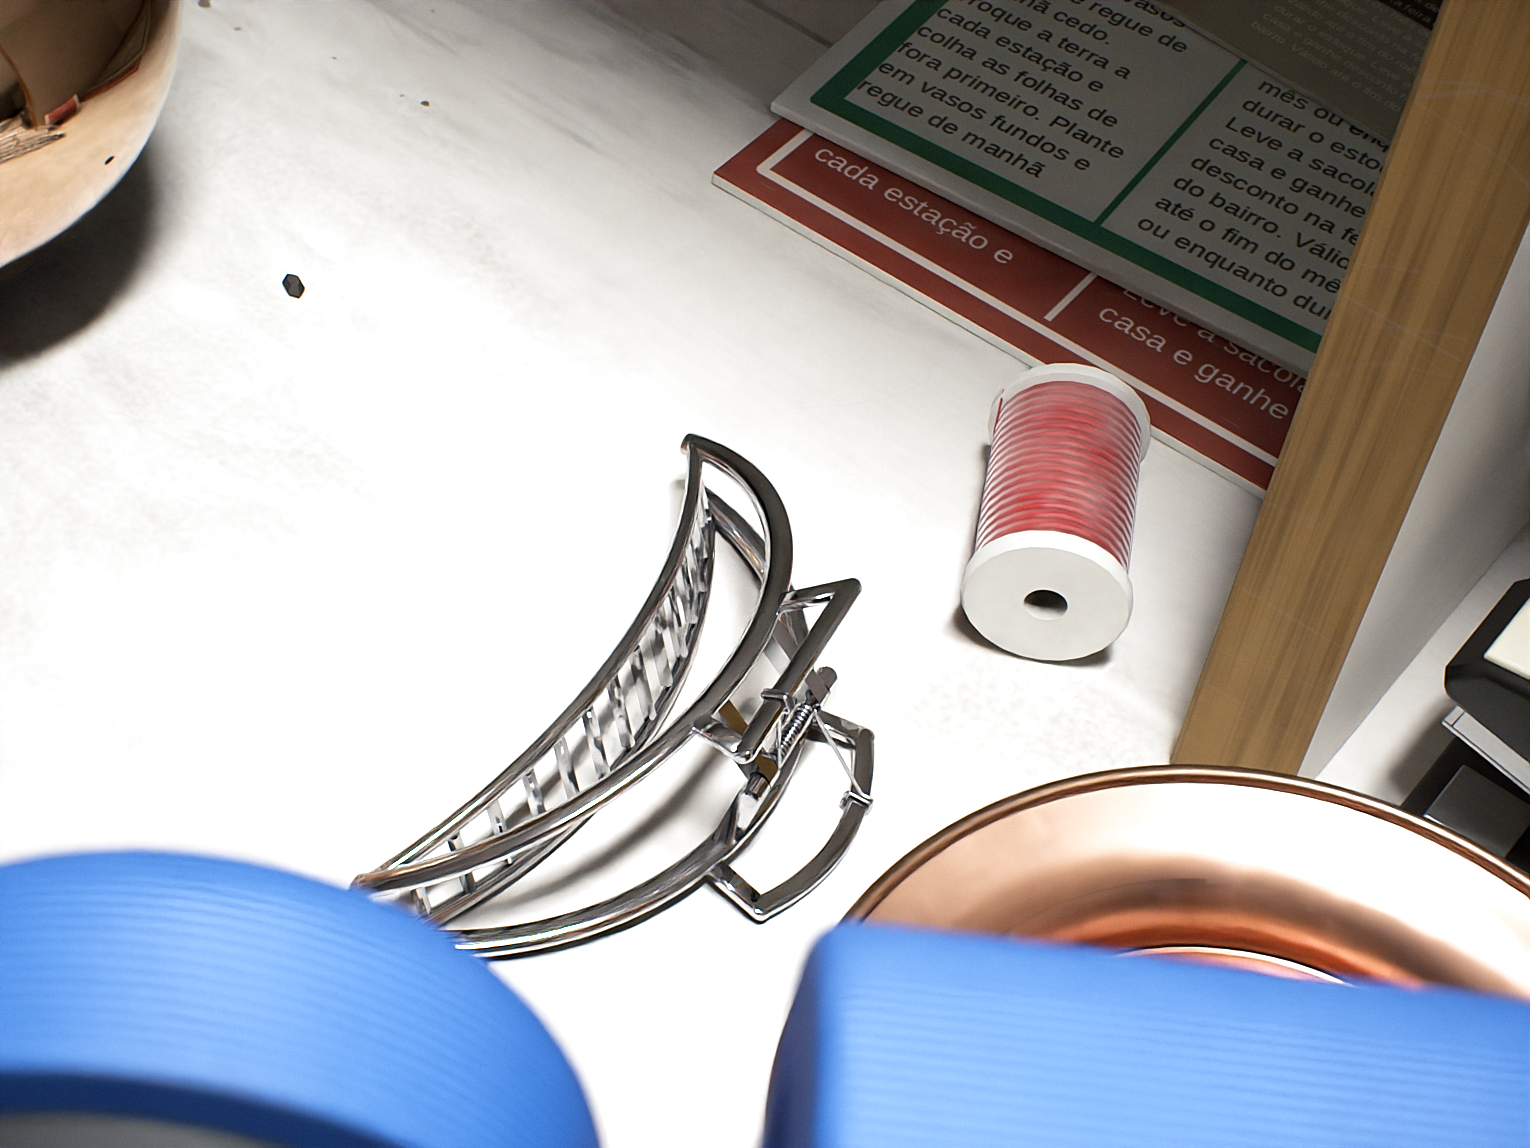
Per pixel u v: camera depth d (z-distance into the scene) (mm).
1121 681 441
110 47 420
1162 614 452
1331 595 385
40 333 466
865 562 452
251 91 515
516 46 534
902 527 459
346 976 67
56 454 448
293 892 69
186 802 405
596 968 393
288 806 406
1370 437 364
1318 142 533
